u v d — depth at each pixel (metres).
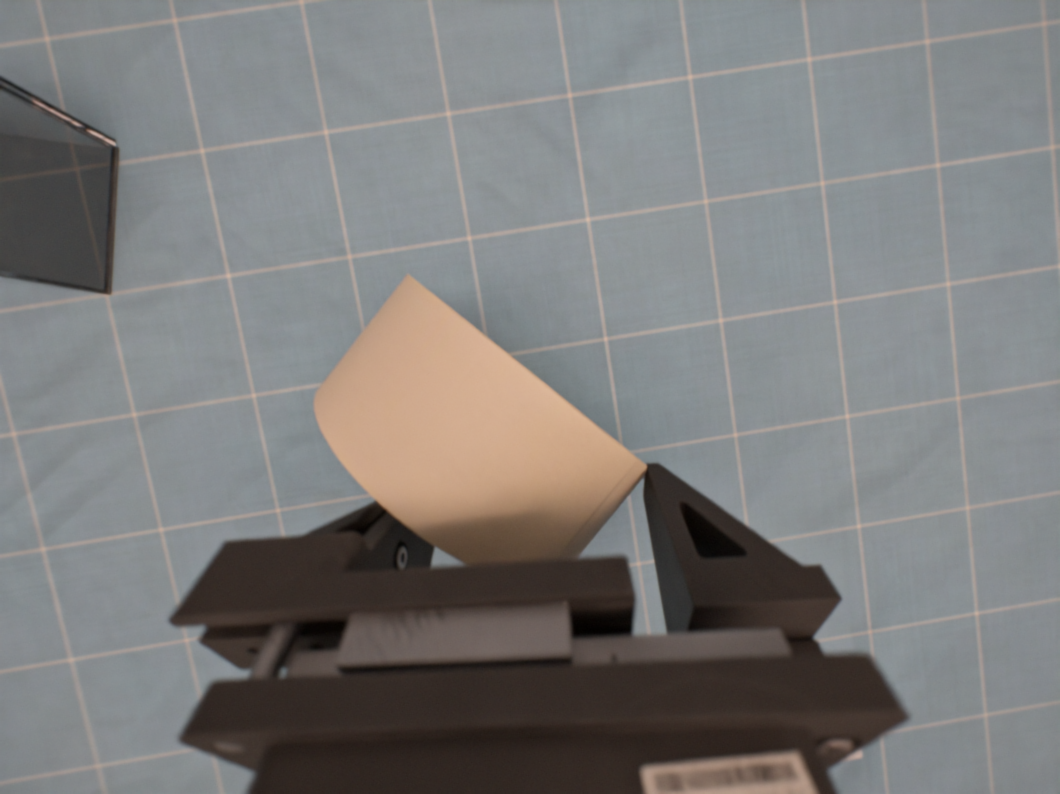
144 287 0.201
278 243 0.202
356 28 0.196
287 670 0.069
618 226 0.205
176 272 0.201
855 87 0.204
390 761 0.054
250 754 0.062
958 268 0.212
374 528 0.096
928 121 0.206
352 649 0.065
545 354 0.209
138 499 0.208
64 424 0.205
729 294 0.209
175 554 0.211
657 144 0.203
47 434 0.205
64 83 0.194
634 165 0.204
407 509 0.096
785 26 0.201
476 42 0.198
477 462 0.095
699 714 0.051
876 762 0.229
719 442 0.214
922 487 0.219
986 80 0.205
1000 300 0.213
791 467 0.216
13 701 0.214
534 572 0.070
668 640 0.066
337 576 0.074
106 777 0.218
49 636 0.212
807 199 0.207
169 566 0.211
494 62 0.199
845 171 0.207
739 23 0.200
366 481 0.097
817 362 0.213
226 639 0.076
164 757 0.218
